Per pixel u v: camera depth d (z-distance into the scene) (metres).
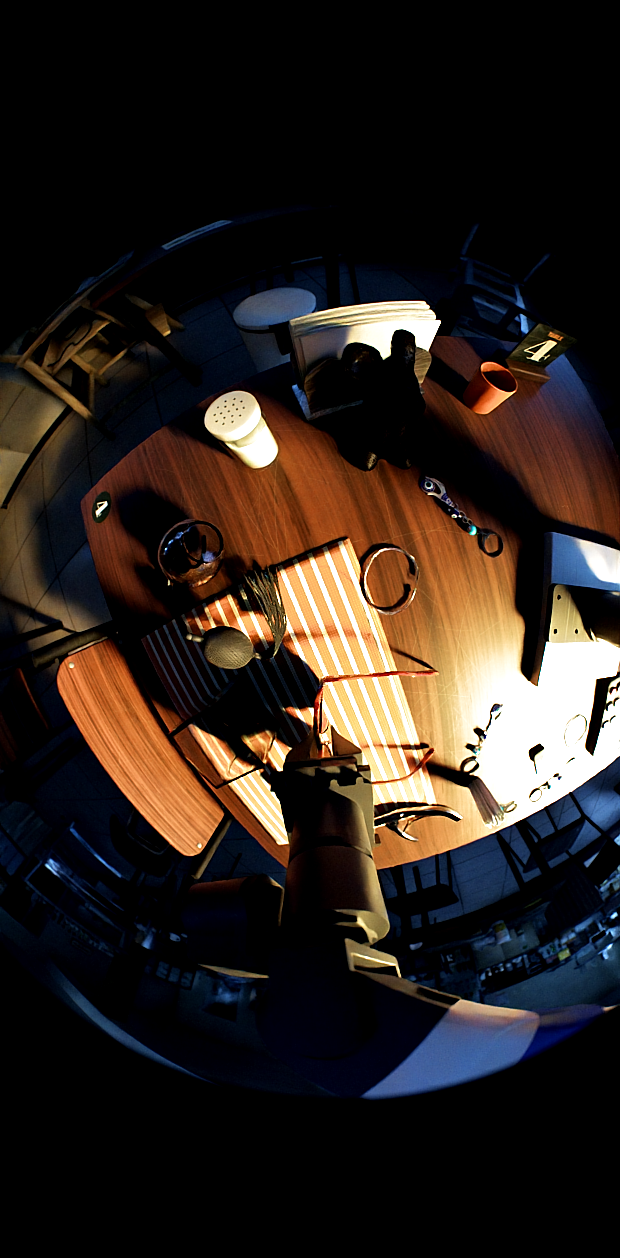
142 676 0.293
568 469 0.205
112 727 0.291
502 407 0.189
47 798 1.723
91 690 0.274
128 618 0.271
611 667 0.262
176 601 0.265
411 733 0.306
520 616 0.264
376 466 0.223
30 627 1.044
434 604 0.263
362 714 0.299
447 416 0.201
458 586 0.257
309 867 0.113
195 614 0.267
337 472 0.226
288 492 0.232
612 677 0.270
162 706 0.305
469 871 1.635
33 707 0.693
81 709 0.250
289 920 0.082
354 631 0.271
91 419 0.538
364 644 0.275
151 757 0.339
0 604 0.983
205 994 1.824
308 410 0.200
